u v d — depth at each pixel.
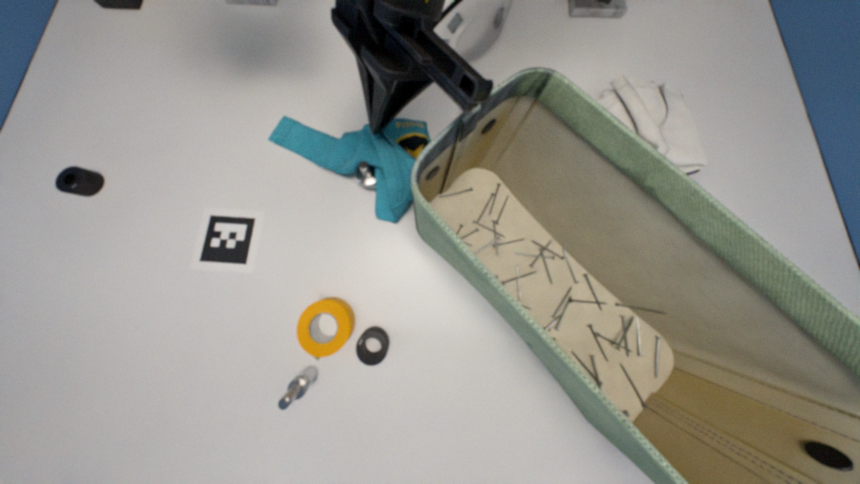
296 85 0.311
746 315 0.160
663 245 0.172
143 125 0.298
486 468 0.226
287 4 0.338
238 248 0.267
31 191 0.280
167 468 0.225
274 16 0.334
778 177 0.287
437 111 0.304
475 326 0.251
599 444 0.230
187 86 0.310
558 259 0.264
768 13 0.338
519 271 0.261
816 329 0.133
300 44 0.324
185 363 0.243
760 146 0.295
